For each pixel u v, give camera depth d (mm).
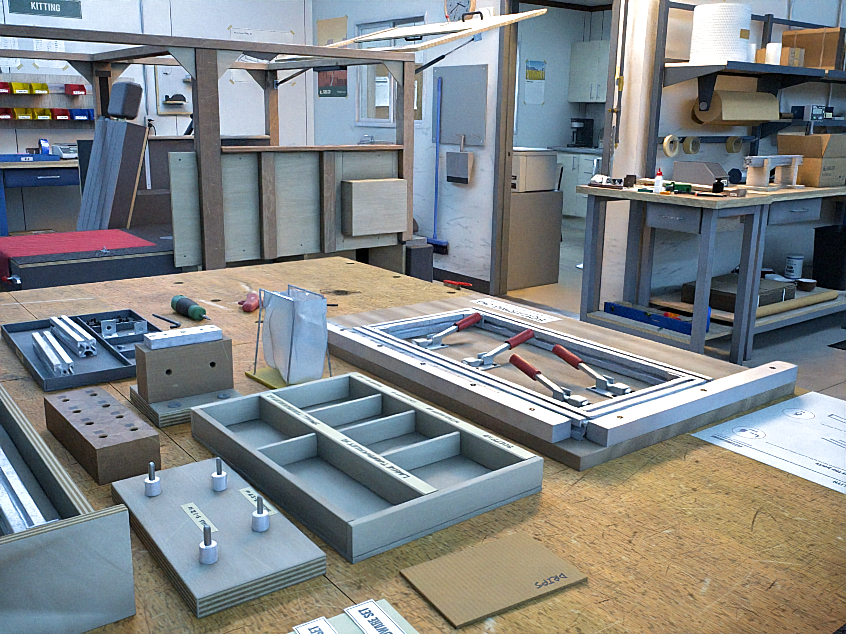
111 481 814
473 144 5687
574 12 9157
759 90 5123
